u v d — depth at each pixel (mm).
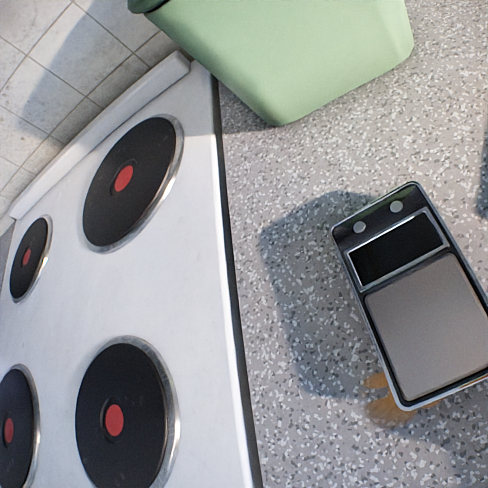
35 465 349
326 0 199
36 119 475
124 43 406
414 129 238
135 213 367
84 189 484
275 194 285
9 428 400
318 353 224
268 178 295
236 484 219
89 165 505
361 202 243
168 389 270
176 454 251
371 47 239
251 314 260
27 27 345
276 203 282
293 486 201
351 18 214
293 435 213
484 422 161
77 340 370
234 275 299
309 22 212
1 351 496
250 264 275
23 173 567
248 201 298
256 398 235
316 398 214
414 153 233
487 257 188
